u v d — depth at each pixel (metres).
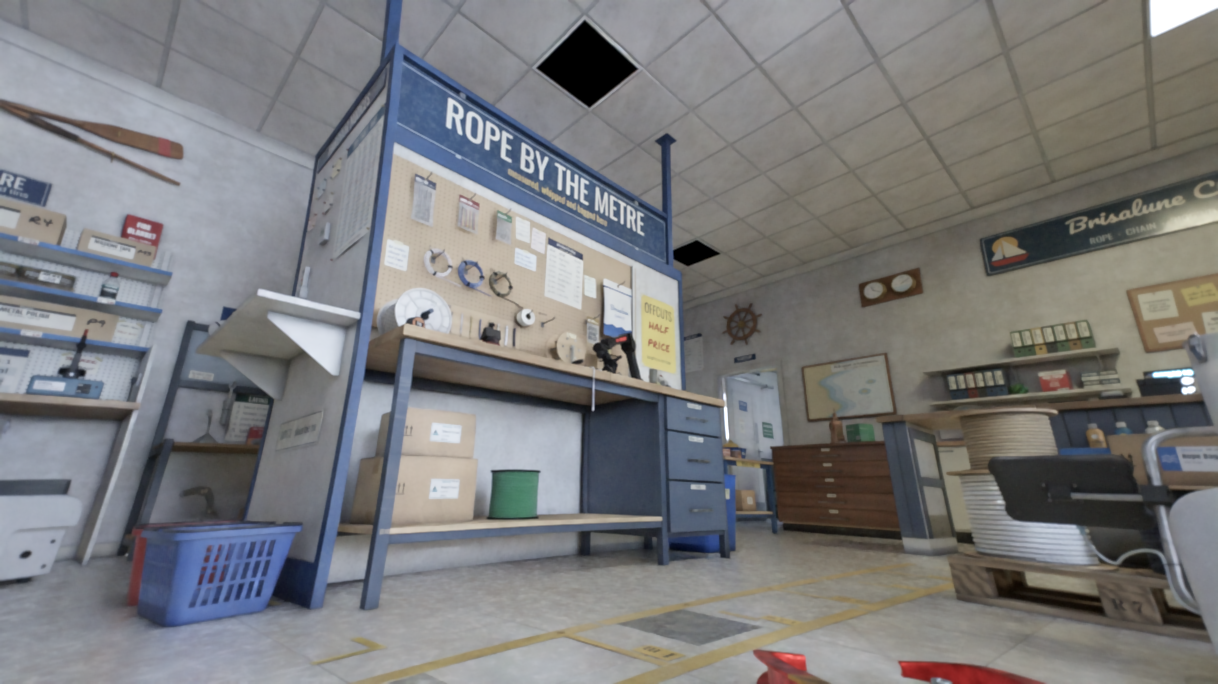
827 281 6.659
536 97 4.071
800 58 3.745
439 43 3.647
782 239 6.207
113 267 3.716
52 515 2.538
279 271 4.541
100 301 3.564
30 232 3.453
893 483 3.711
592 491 2.924
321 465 1.823
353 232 2.129
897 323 5.977
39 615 1.739
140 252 3.776
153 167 4.135
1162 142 4.768
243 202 4.475
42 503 2.506
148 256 3.800
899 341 5.922
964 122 4.408
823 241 6.264
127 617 1.618
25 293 3.453
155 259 4.013
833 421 5.681
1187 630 1.574
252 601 1.579
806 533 5.261
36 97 3.822
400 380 1.733
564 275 3.230
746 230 5.995
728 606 1.578
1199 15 3.623
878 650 1.194
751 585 1.972
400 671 0.998
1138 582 1.634
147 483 3.710
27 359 3.513
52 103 3.865
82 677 1.089
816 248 6.434
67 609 1.810
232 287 4.291
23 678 1.115
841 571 2.476
